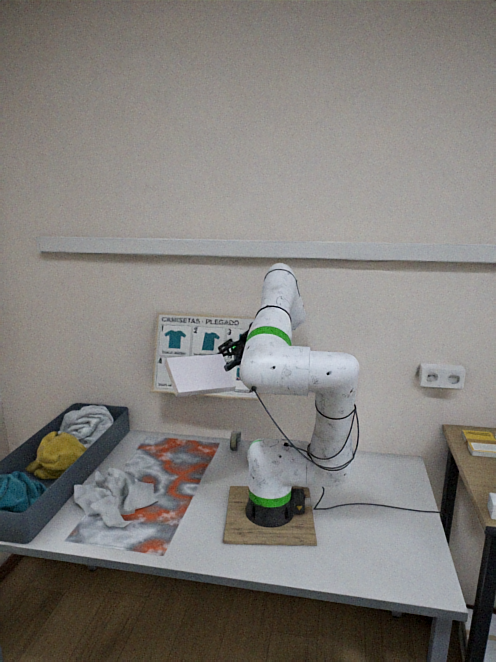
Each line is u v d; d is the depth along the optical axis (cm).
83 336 204.3
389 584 128.7
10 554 233.3
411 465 184.3
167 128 174.0
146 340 199.3
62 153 183.9
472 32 148.8
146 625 203.4
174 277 189.3
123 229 187.8
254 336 125.7
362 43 155.2
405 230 168.5
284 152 168.8
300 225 174.7
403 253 166.9
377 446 193.1
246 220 177.9
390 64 155.3
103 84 173.9
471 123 155.7
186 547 142.1
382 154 163.1
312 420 195.3
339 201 169.9
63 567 234.8
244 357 121.4
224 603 214.2
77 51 172.4
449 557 138.1
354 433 193.4
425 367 176.2
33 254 198.0
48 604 213.8
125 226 187.3
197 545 142.9
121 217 186.6
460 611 120.5
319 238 174.7
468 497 191.9
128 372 205.1
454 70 152.5
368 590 126.7
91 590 221.3
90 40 170.6
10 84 180.3
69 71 174.9
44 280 200.4
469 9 147.3
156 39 166.4
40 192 189.9
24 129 184.1
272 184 172.6
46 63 175.6
